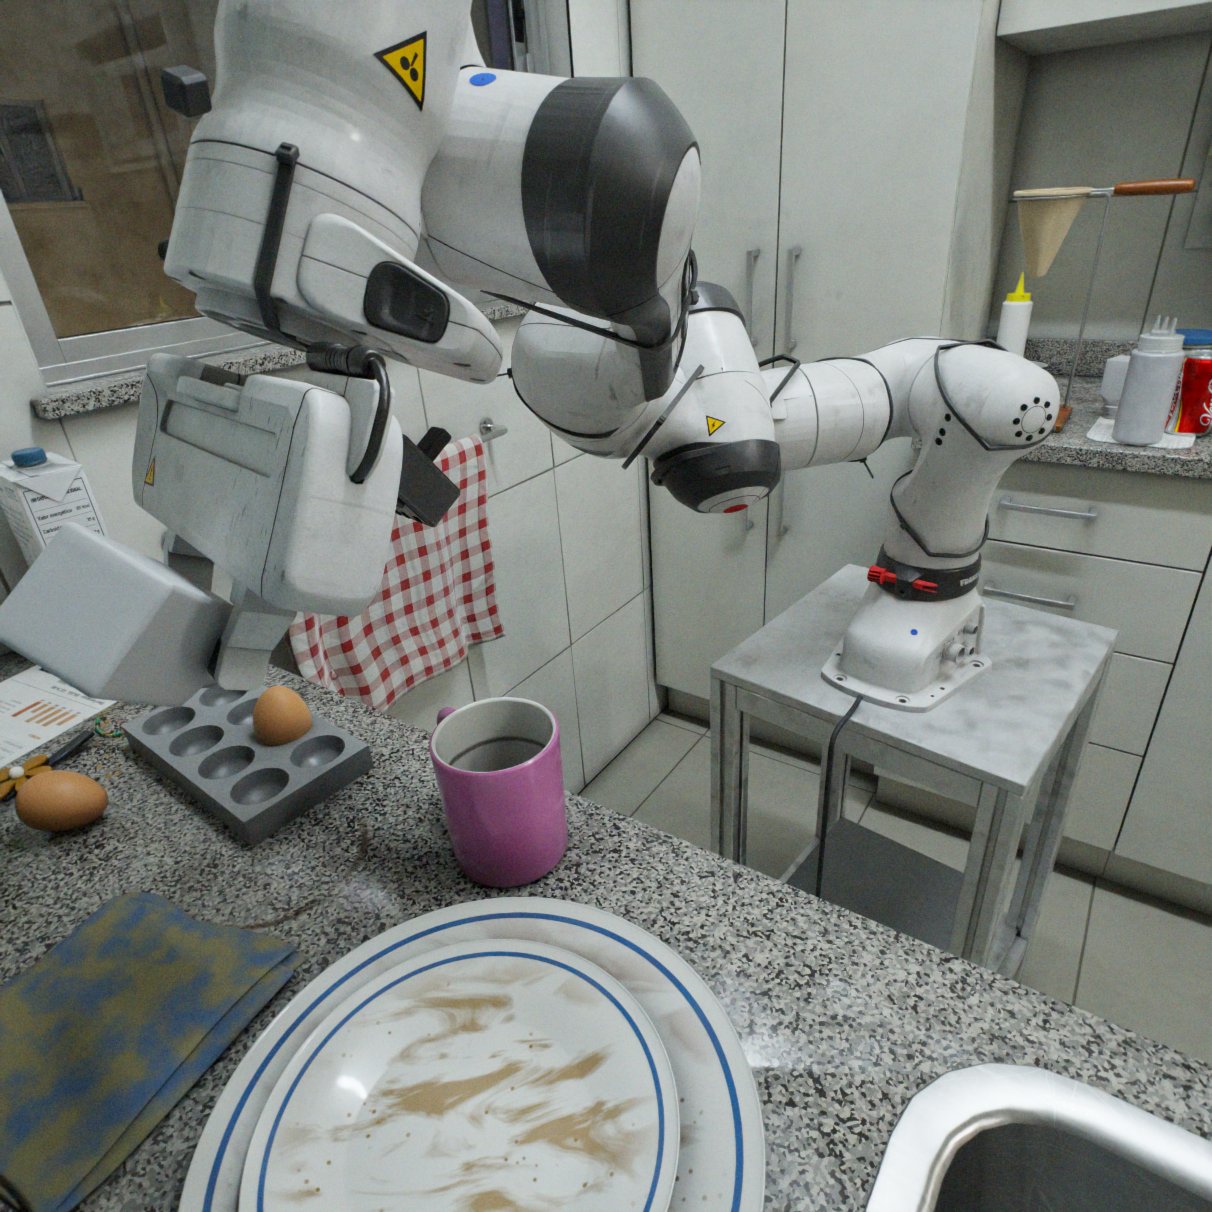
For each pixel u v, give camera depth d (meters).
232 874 0.515
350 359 0.258
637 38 1.406
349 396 0.259
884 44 1.202
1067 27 1.184
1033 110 1.484
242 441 0.292
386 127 0.287
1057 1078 0.364
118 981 0.439
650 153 0.321
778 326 1.480
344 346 0.272
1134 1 1.113
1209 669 1.236
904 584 0.924
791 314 1.427
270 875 0.512
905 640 0.914
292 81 0.270
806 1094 0.366
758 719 1.994
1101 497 1.222
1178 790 1.341
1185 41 1.332
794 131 1.324
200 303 0.295
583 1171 0.334
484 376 0.327
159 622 0.262
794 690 0.961
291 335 0.303
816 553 1.635
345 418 0.255
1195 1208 0.327
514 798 0.453
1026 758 0.822
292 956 0.452
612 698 1.910
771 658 1.031
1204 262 1.436
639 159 0.319
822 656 1.027
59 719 0.695
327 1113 0.358
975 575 0.931
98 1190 0.349
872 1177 0.334
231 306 0.288
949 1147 0.344
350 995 0.409
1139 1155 0.336
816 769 1.900
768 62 1.303
